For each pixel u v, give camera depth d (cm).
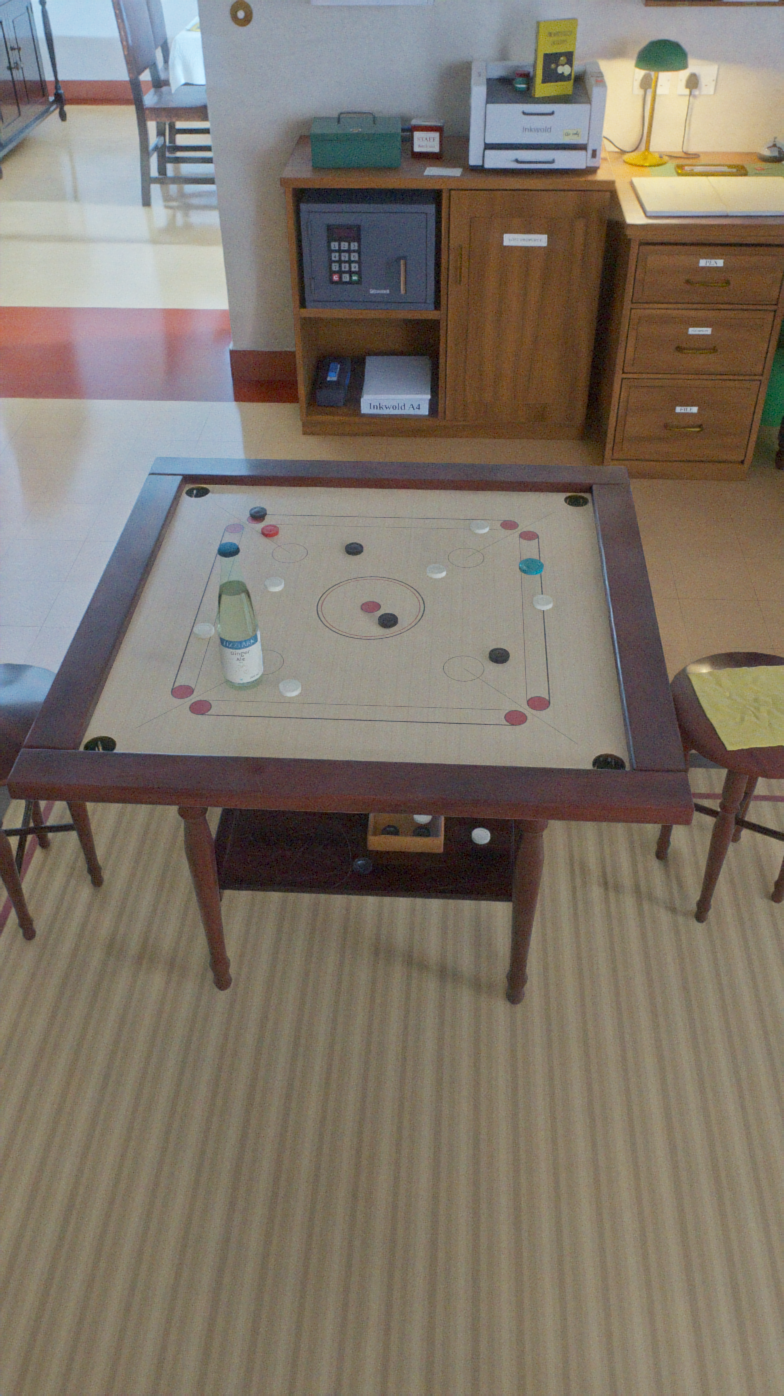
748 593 295.2
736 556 308.7
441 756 151.5
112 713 159.1
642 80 329.0
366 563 187.6
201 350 418.8
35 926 213.2
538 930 211.2
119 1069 189.9
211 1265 165.2
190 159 571.4
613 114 338.3
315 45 331.6
